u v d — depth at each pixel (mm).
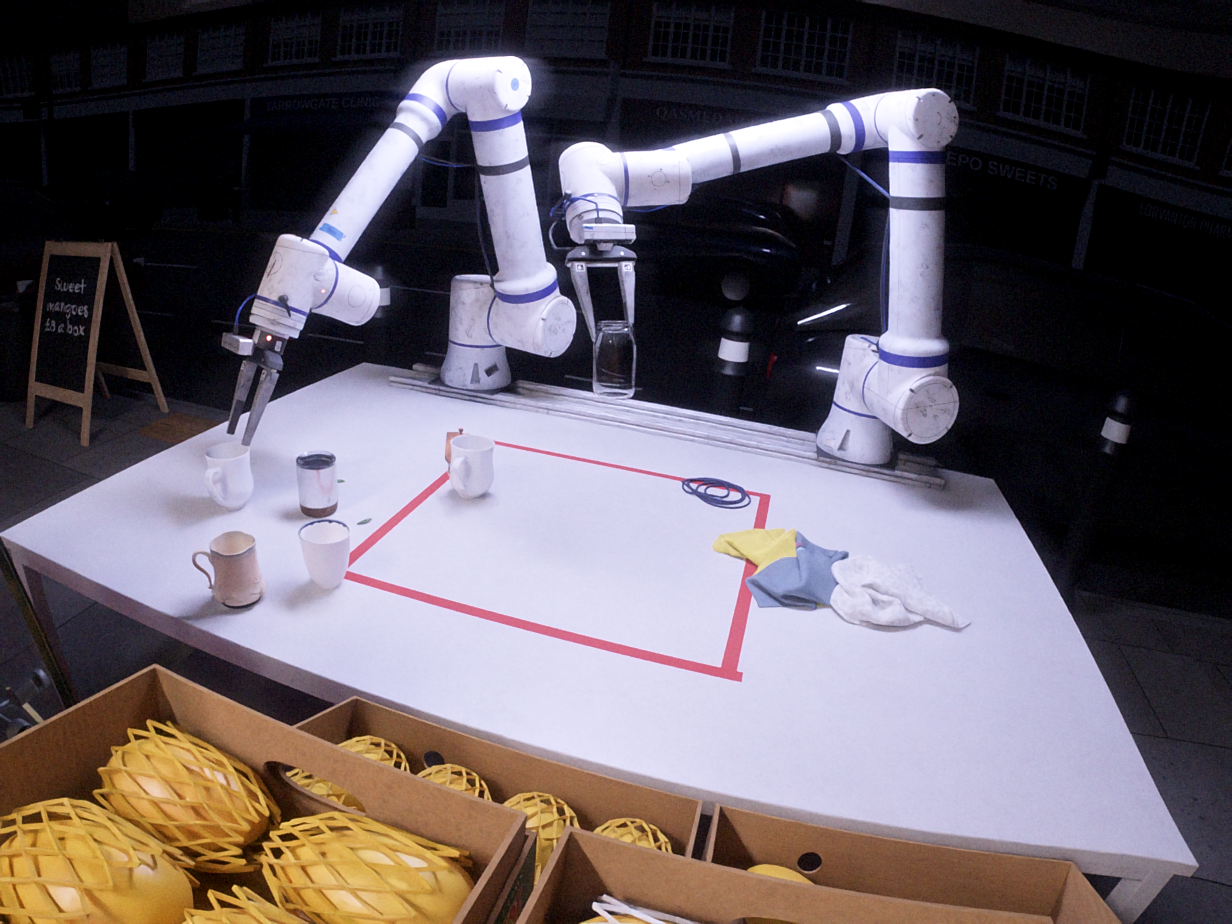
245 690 1510
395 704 841
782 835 658
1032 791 760
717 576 1206
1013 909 601
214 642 906
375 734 753
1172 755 1805
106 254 2974
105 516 1134
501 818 395
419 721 741
